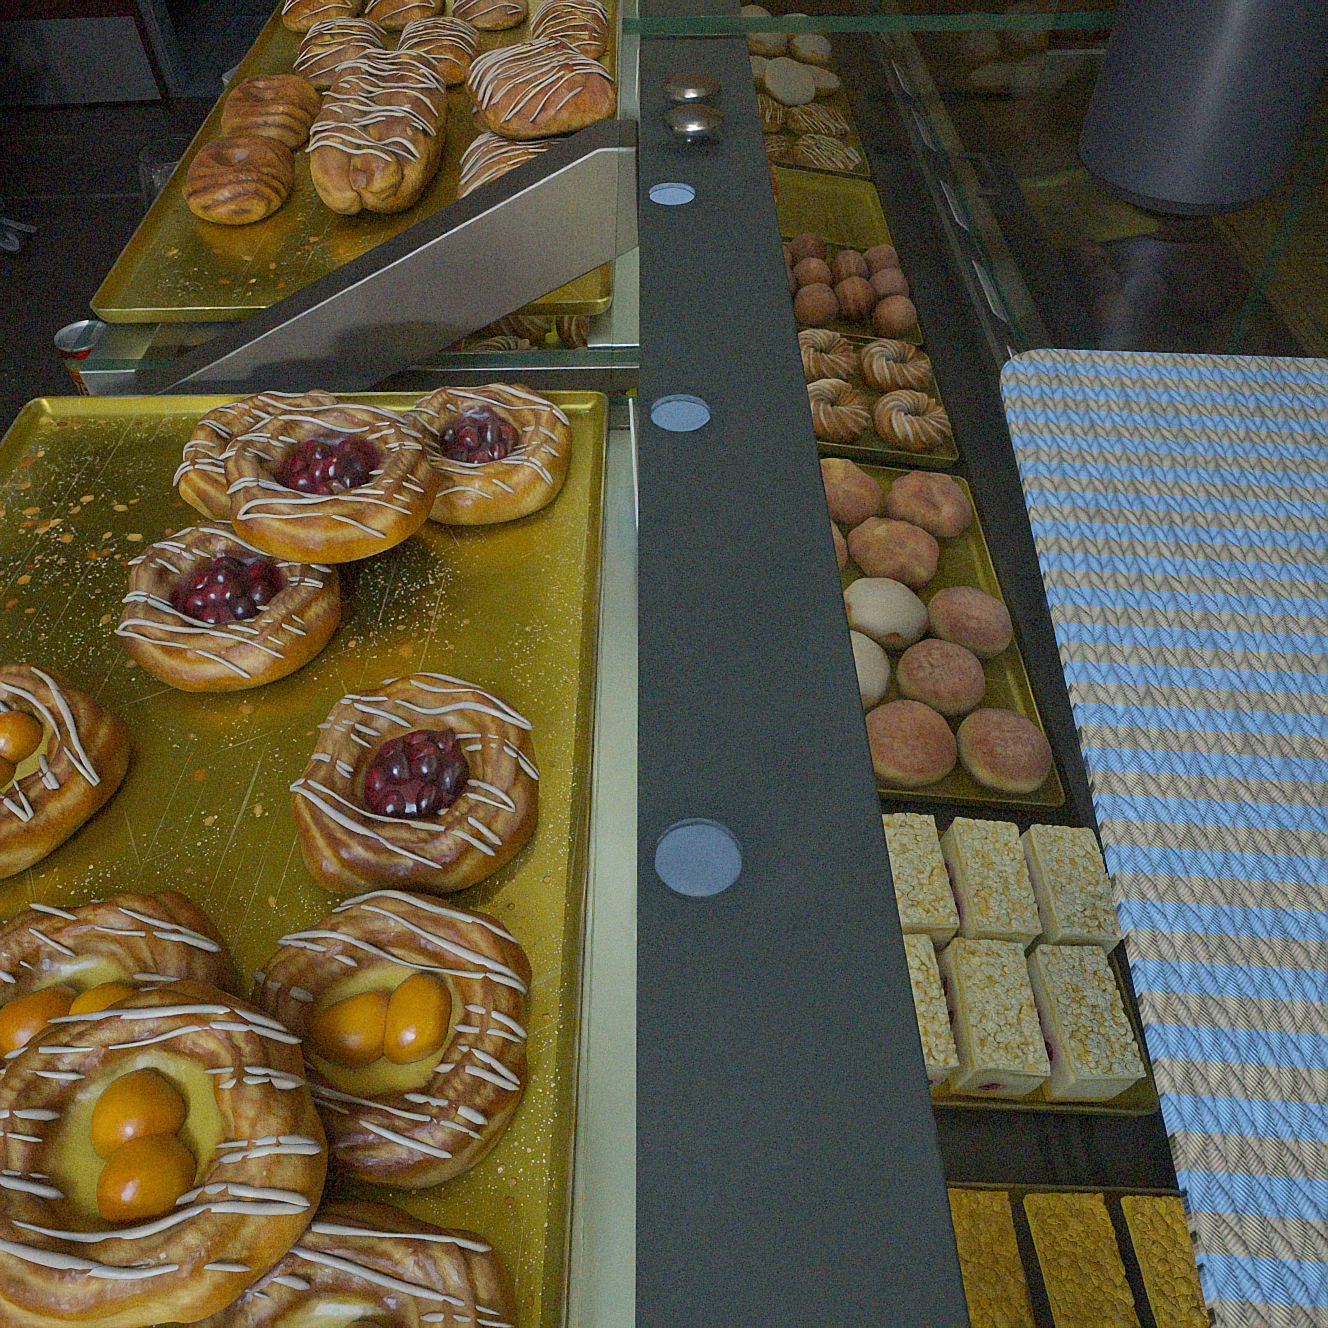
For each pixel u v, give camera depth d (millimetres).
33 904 425
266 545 537
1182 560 346
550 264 642
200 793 496
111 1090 345
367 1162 367
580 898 446
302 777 474
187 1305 313
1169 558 347
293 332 674
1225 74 454
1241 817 282
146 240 834
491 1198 381
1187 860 273
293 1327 338
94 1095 352
